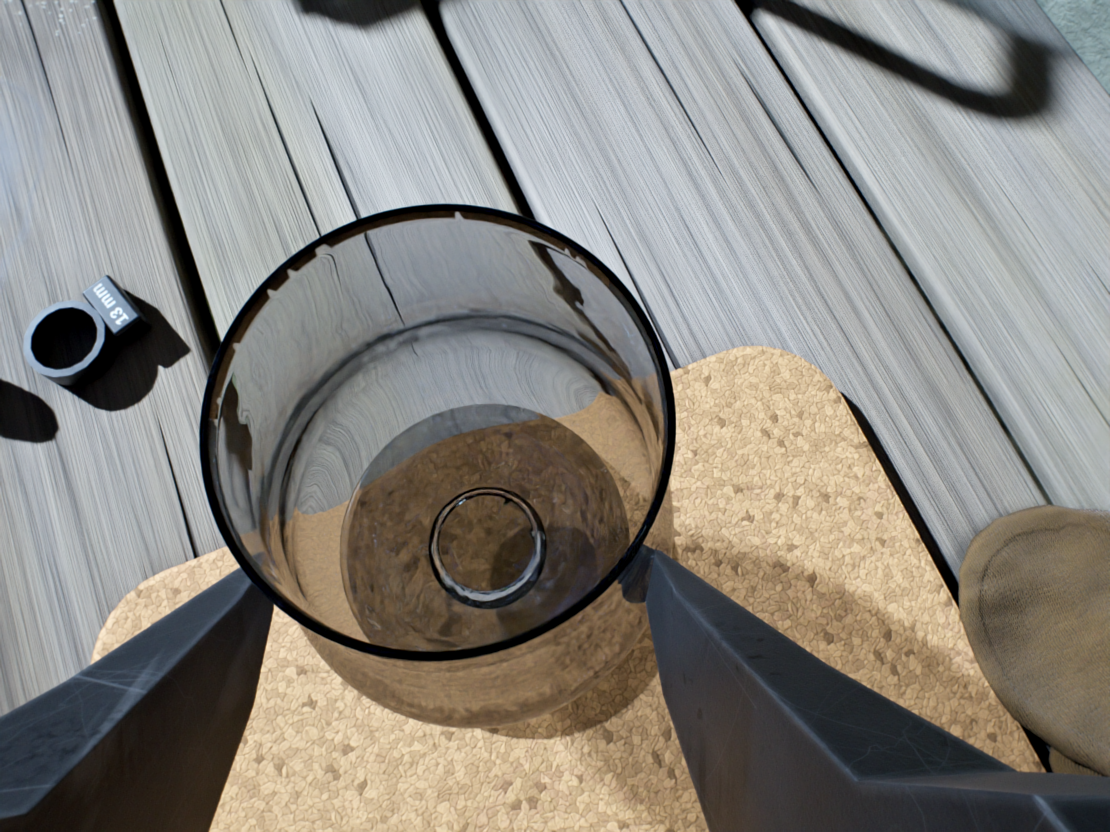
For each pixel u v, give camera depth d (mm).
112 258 227
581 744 184
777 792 85
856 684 87
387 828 177
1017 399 221
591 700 187
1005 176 244
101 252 228
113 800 76
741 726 93
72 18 254
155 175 242
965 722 188
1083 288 233
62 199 233
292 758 181
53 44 250
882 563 199
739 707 93
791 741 82
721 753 98
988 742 186
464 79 263
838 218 238
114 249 228
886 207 241
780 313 228
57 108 243
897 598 197
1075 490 213
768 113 250
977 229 238
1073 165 247
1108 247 238
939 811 60
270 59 251
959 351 232
